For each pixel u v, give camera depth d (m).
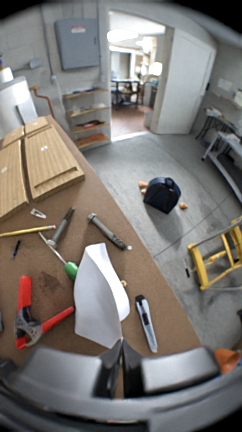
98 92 0.925
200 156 1.712
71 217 0.271
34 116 0.667
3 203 0.273
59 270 0.227
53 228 0.258
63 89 0.810
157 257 1.097
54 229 0.261
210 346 0.647
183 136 1.973
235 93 0.676
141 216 1.263
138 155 1.647
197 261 0.956
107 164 1.571
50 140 0.378
